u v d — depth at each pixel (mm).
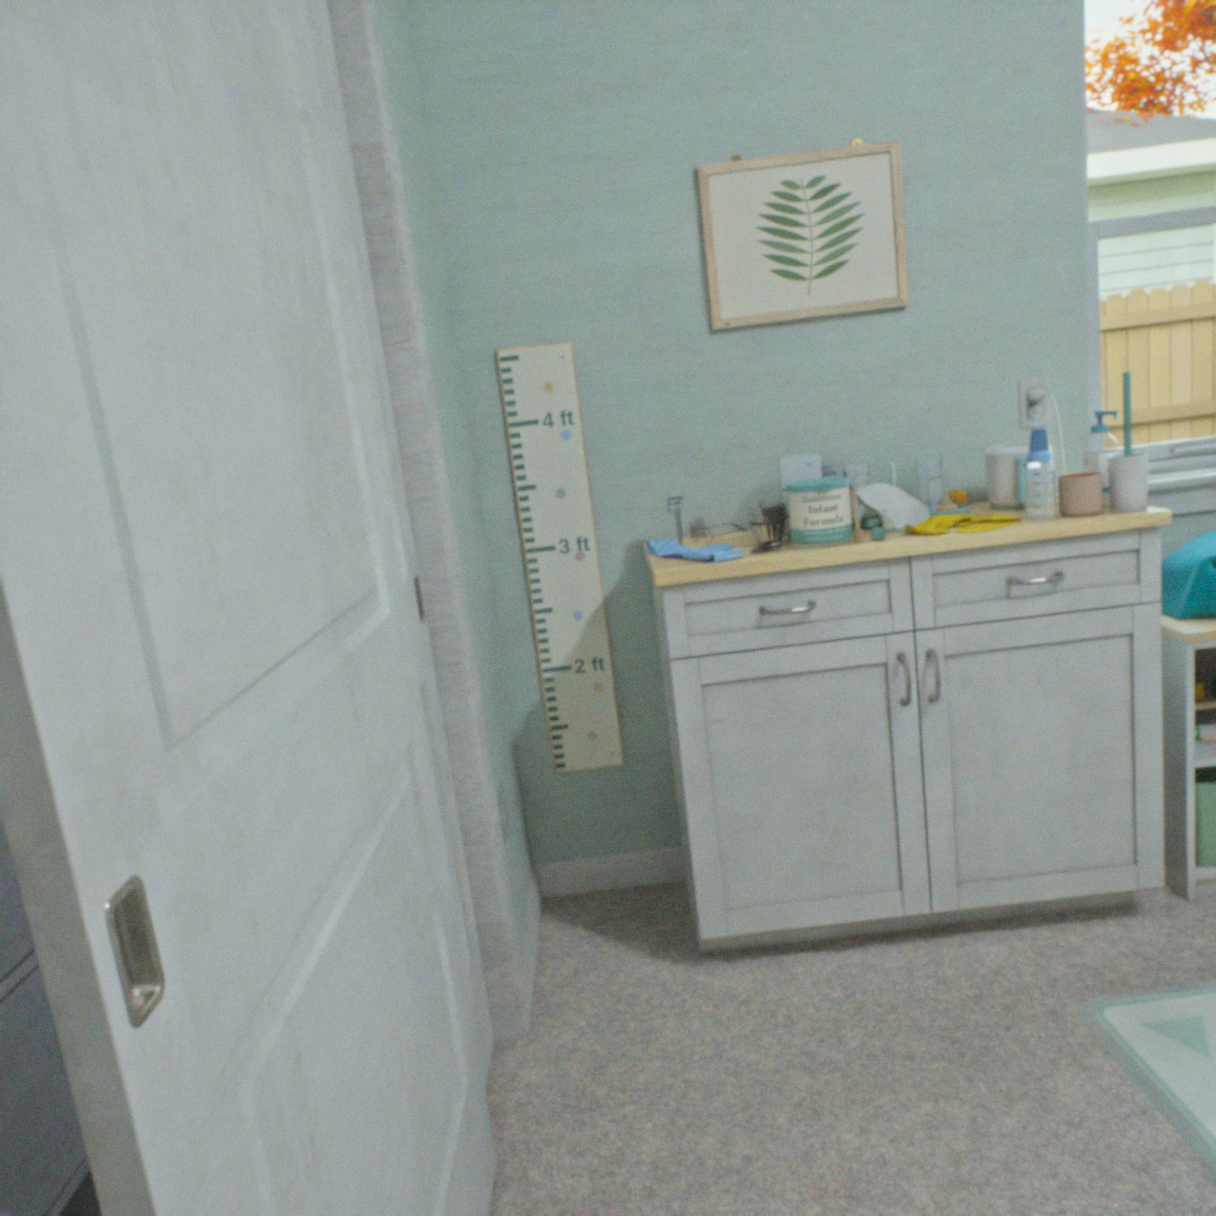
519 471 2308
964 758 1999
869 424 2311
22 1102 1099
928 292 2254
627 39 2141
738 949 2172
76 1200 1246
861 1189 1488
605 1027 1954
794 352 2276
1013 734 1991
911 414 2308
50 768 519
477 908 1889
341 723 1044
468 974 1764
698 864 2029
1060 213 2225
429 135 2174
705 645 1938
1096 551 1912
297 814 879
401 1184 1072
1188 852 2125
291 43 1188
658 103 2167
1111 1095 1617
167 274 747
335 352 1215
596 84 2158
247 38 1017
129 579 640
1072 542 1908
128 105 717
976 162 2201
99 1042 549
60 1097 1166
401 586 1415
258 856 780
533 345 2253
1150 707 1976
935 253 2238
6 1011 1089
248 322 913
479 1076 1556
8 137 569
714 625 1937
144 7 767
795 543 1979
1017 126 2188
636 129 2177
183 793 677
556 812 2491
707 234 2205
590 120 2172
